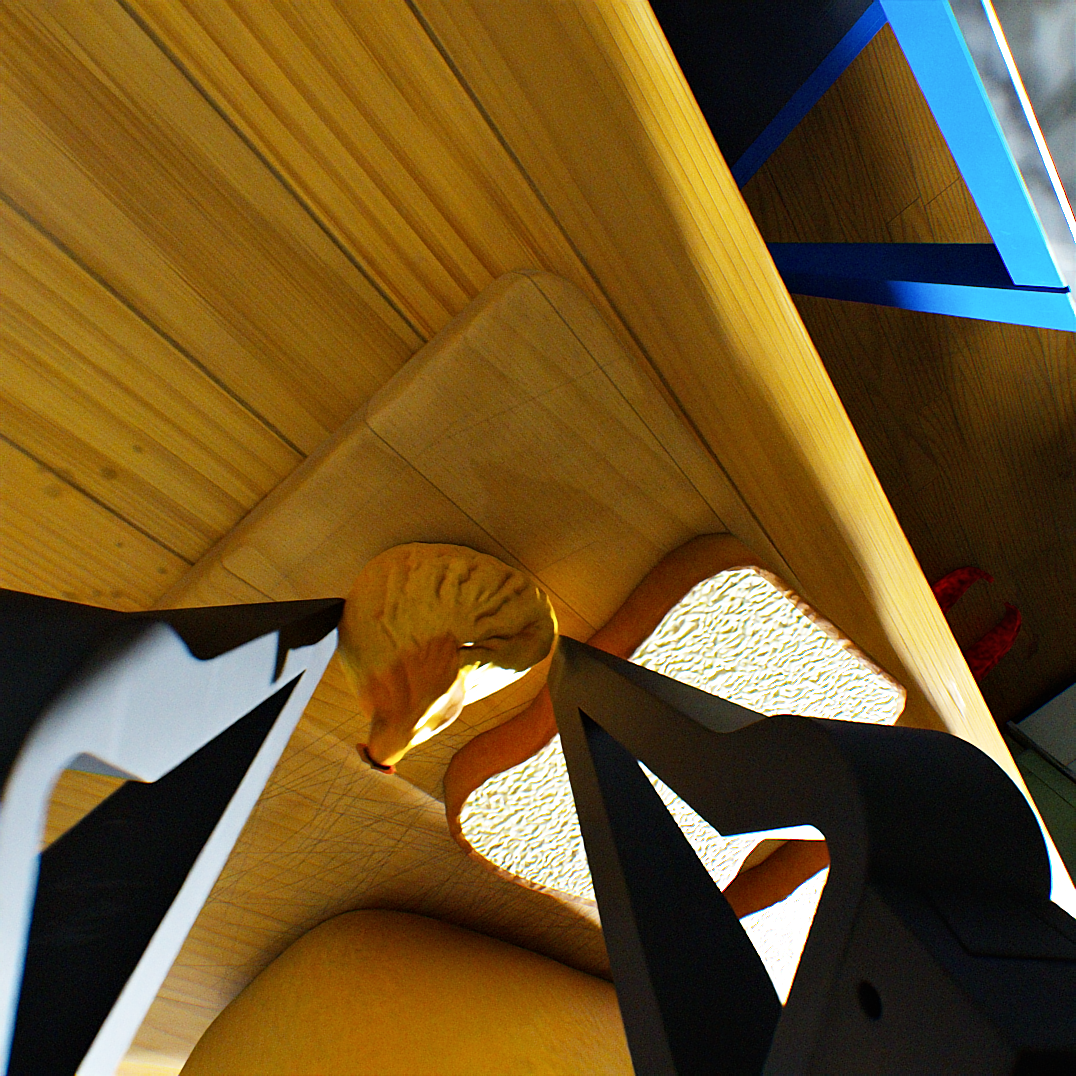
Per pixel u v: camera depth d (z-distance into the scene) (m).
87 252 0.104
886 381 1.259
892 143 1.040
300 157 0.106
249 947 0.162
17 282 0.104
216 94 0.099
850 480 0.171
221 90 0.099
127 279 0.107
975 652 1.727
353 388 0.126
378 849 0.158
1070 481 1.543
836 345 1.190
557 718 0.107
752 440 0.157
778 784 0.054
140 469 0.122
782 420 0.156
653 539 0.136
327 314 0.118
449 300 0.123
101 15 0.092
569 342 0.111
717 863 0.179
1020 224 0.297
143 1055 0.171
